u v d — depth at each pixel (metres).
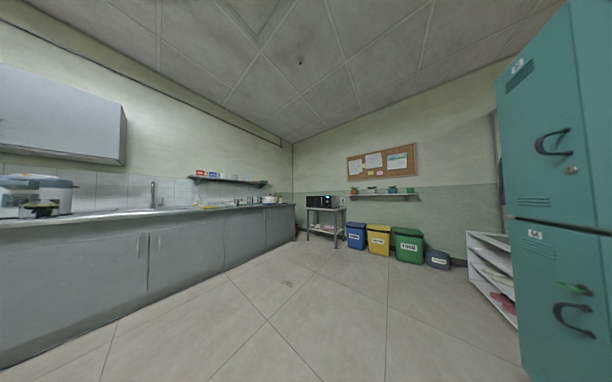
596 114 0.284
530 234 0.432
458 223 1.313
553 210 0.368
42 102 0.705
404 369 0.521
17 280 0.534
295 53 1.105
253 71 1.259
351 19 0.897
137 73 1.160
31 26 0.817
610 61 0.263
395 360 0.550
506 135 0.502
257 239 1.484
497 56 1.141
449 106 1.374
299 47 1.061
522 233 0.460
